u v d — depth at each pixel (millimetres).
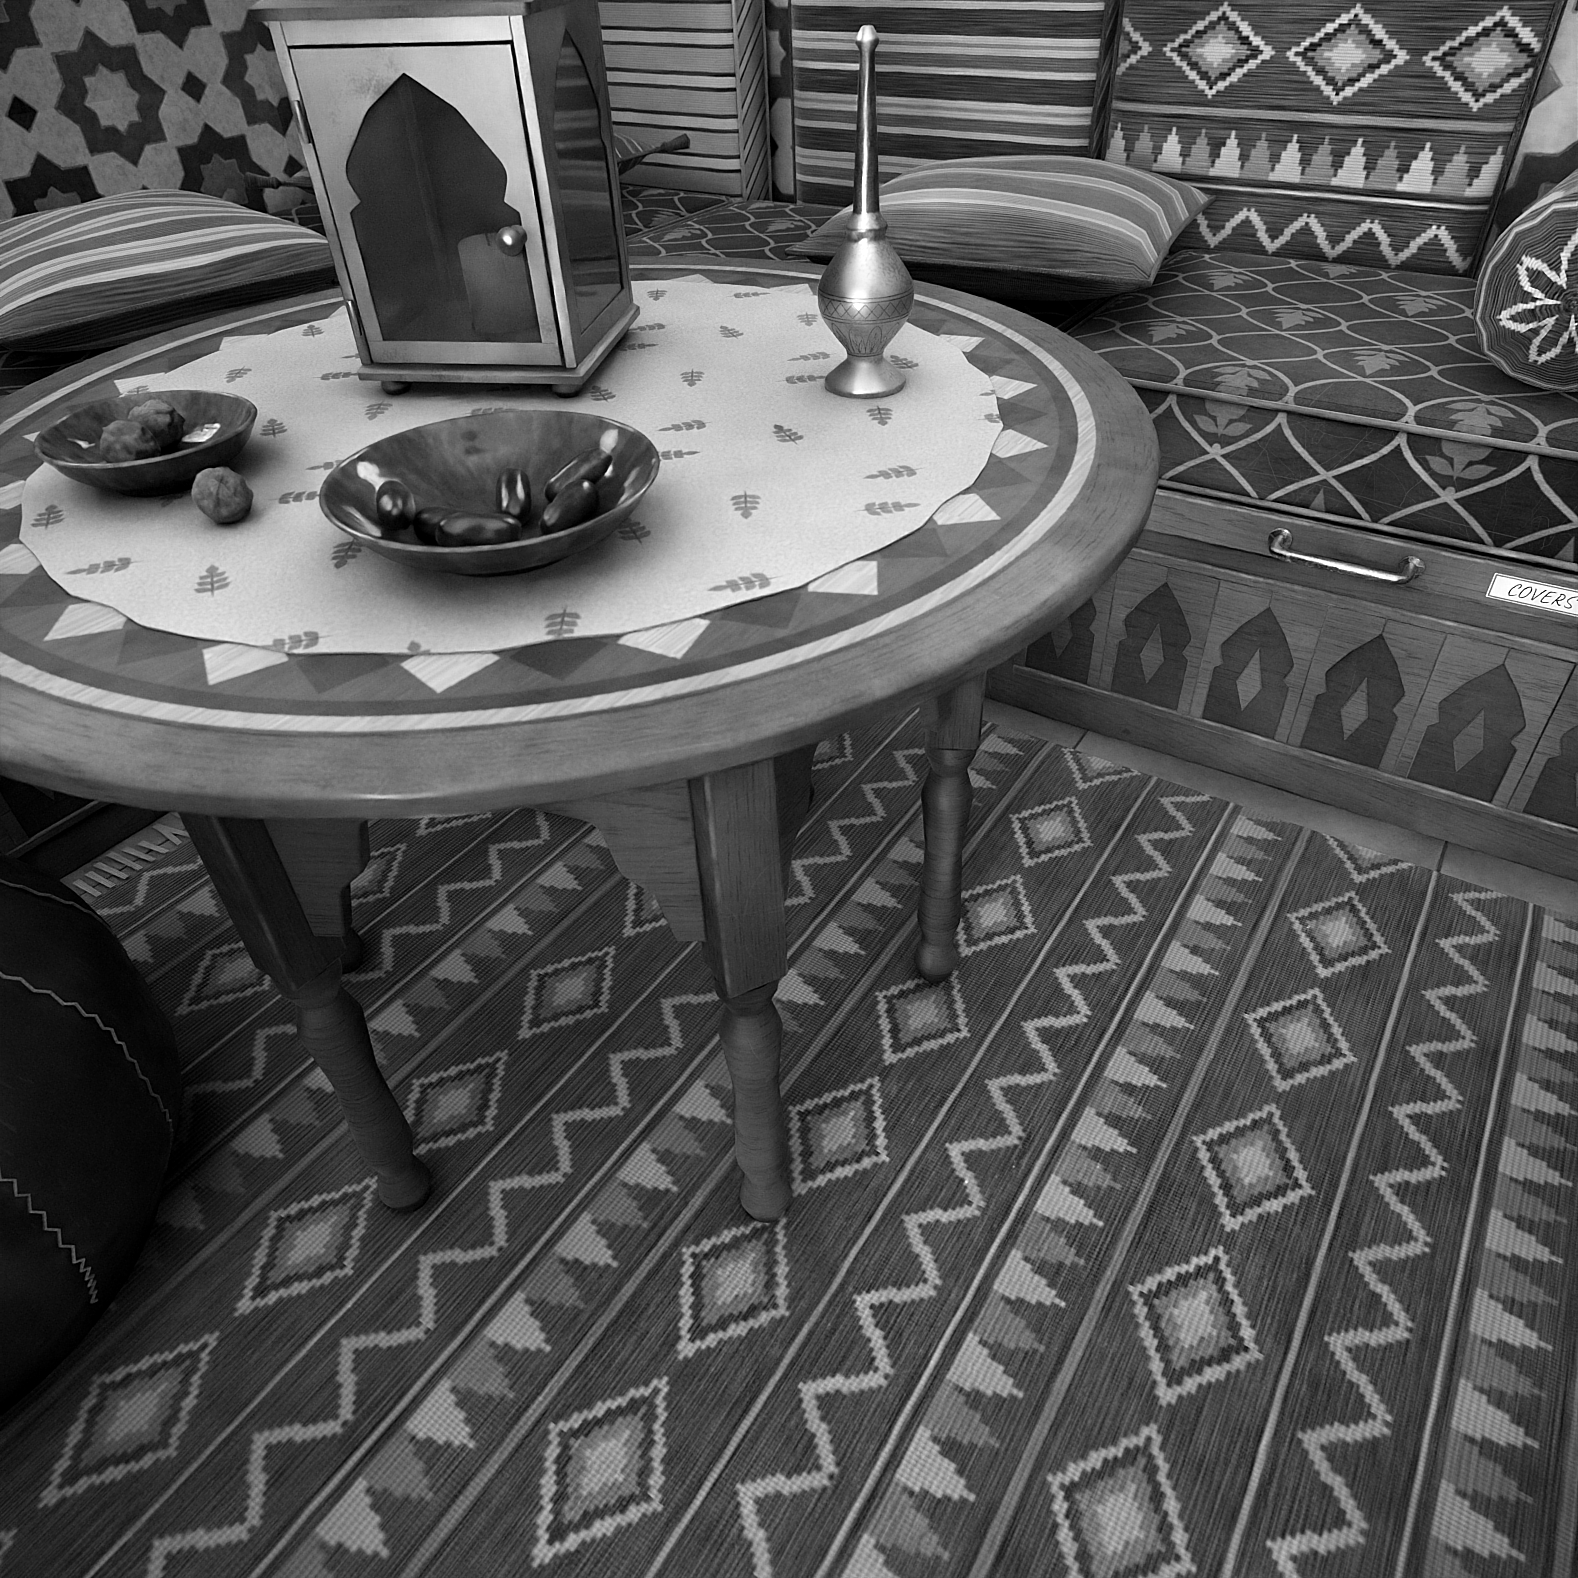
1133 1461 736
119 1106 773
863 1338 803
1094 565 556
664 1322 816
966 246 1183
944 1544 702
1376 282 1298
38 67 1498
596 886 1175
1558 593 998
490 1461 747
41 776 457
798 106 1691
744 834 611
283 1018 1049
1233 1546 697
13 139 1501
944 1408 764
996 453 662
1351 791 1226
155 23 1597
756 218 1629
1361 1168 896
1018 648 520
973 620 515
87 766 449
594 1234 871
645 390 758
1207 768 1308
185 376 809
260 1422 771
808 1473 736
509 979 1078
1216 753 1292
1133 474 634
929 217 1201
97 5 1531
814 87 1657
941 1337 802
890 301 695
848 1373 784
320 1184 912
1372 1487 720
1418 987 1038
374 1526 719
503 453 628
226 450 638
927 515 597
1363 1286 822
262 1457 753
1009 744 1347
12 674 502
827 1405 768
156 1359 806
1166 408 1104
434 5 607
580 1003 1052
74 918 818
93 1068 751
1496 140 1274
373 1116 807
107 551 592
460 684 485
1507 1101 940
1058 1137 926
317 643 513
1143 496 614
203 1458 754
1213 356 1124
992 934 1105
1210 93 1392
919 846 1209
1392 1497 715
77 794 456
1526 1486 718
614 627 516
